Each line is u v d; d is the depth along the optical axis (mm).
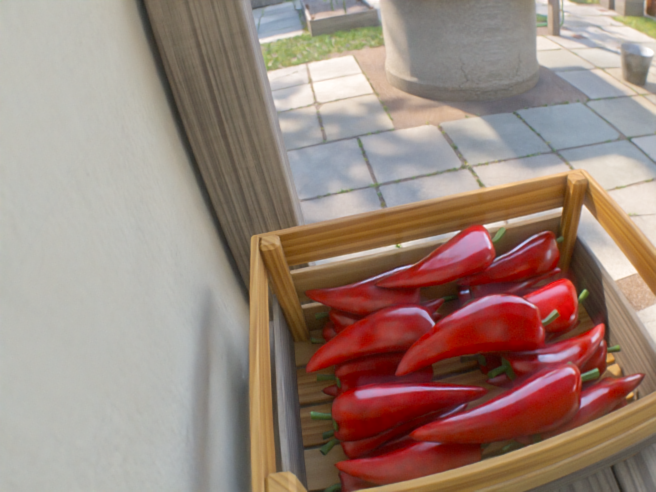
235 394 496
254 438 292
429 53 2550
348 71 3352
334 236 489
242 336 598
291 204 565
